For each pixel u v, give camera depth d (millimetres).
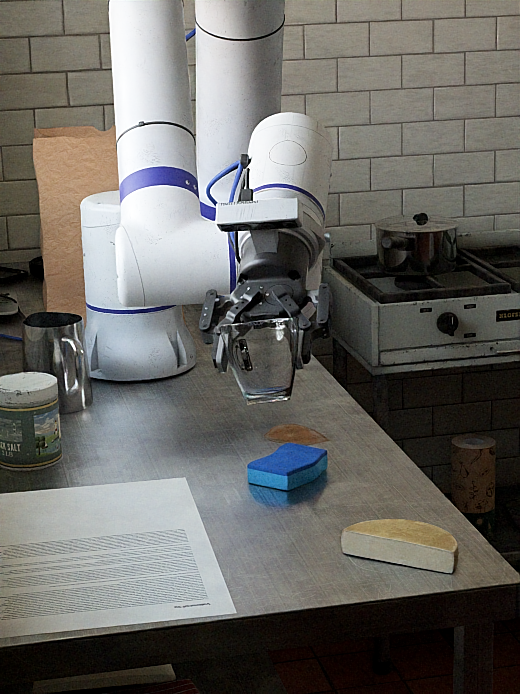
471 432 3704
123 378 2428
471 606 1661
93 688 2797
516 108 3508
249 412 2266
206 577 1700
